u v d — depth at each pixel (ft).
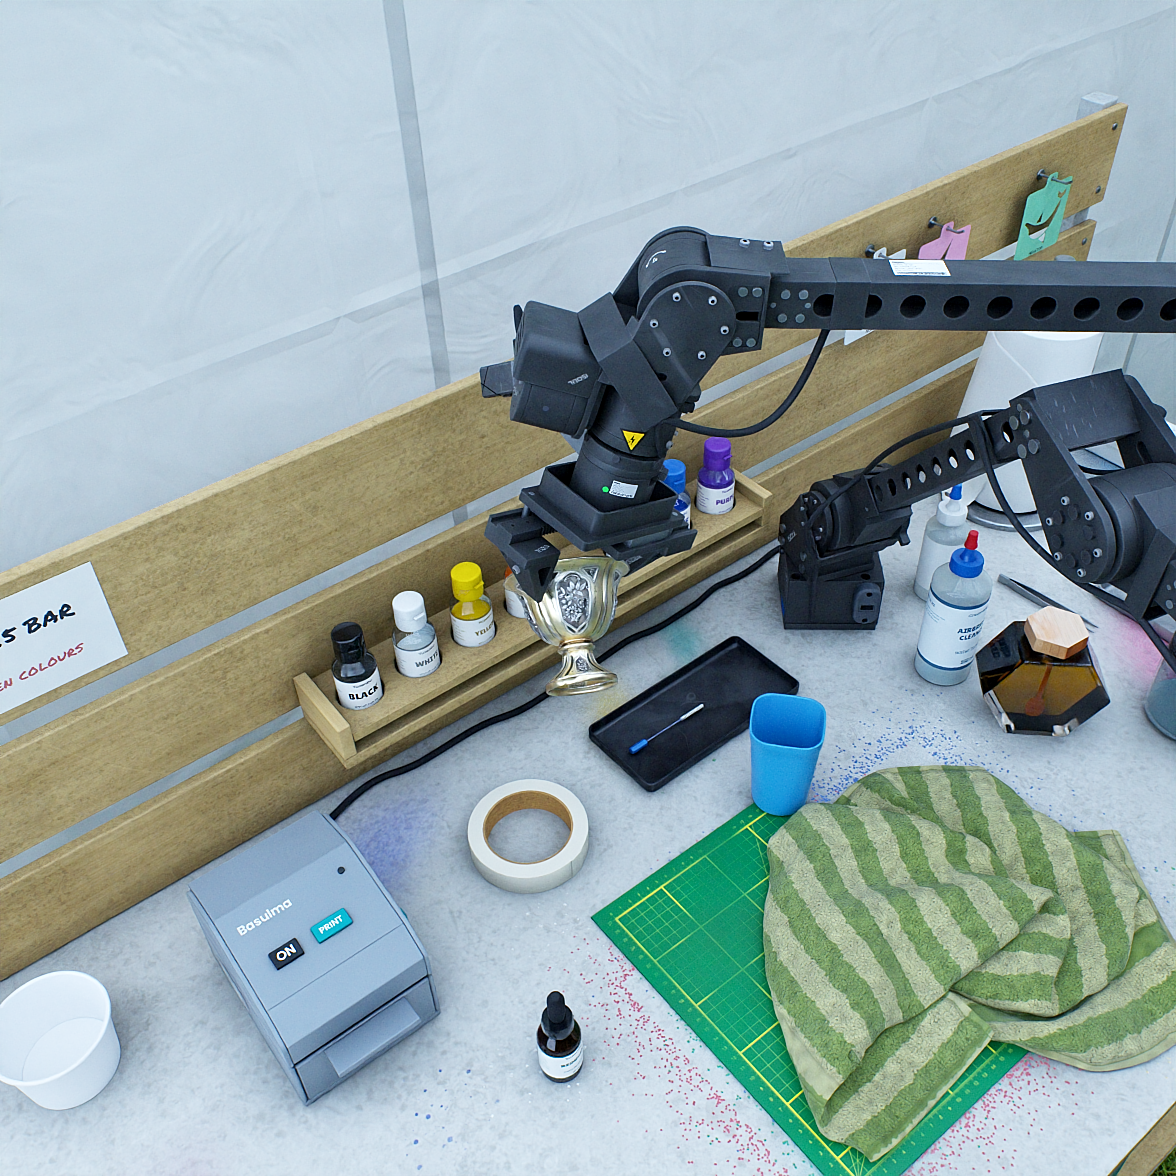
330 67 3.152
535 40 3.494
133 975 3.175
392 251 3.568
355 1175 2.769
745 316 2.445
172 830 3.270
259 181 3.196
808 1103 2.801
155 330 3.230
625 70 3.755
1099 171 4.509
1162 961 3.035
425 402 3.041
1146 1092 2.854
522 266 3.906
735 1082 2.905
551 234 3.913
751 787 3.510
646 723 3.775
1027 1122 2.810
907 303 2.495
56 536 3.362
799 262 2.415
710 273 2.287
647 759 3.665
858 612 3.966
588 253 4.058
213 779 3.266
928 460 3.147
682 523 2.811
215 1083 2.945
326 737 3.231
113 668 2.863
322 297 3.503
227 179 3.137
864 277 2.368
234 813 3.388
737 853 3.393
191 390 3.392
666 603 4.202
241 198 3.189
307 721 3.396
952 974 2.967
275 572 3.021
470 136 3.526
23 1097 2.935
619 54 3.709
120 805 4.036
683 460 3.835
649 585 3.661
